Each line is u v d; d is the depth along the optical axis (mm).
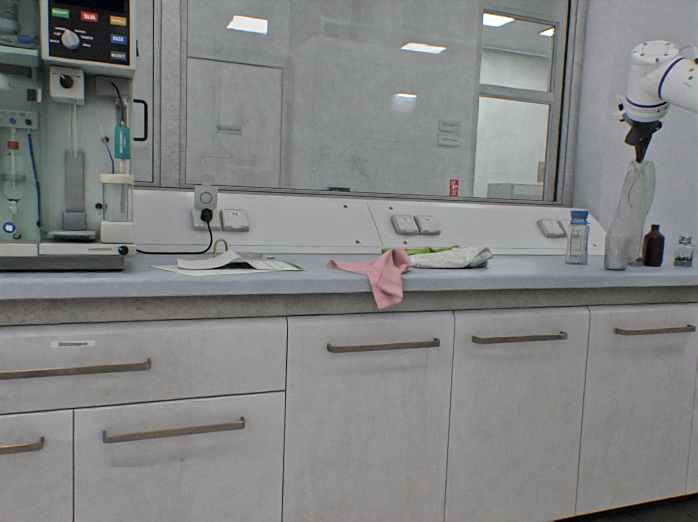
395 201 2238
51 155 1339
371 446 1503
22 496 1216
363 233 2065
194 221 1851
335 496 1480
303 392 1419
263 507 1412
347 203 2148
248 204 1998
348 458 1482
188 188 2054
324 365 1432
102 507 1276
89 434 1251
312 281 1361
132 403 1283
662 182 2648
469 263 1646
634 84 1450
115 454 1274
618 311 1764
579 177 2640
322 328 1420
